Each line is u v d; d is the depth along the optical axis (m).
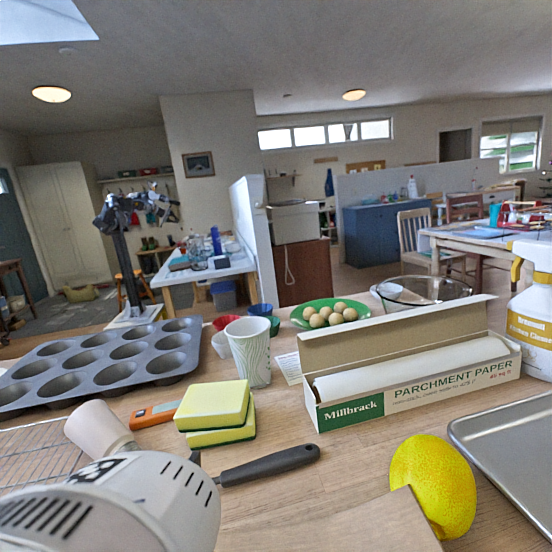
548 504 0.286
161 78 3.339
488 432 0.375
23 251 4.369
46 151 5.019
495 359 0.444
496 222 2.293
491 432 0.375
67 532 0.070
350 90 4.640
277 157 5.801
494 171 4.906
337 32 2.801
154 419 0.460
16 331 3.519
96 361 0.617
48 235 4.765
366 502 0.314
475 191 4.411
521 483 0.310
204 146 4.077
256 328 0.557
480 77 4.801
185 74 3.313
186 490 0.114
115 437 0.383
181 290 4.364
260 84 3.909
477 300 0.471
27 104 3.597
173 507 0.103
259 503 0.327
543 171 7.118
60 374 0.582
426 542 0.242
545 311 0.431
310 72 3.708
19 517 0.071
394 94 5.183
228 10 2.266
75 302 4.379
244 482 0.353
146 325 0.774
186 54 2.865
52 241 4.795
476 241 2.015
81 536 0.070
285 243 2.222
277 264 2.239
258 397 0.500
